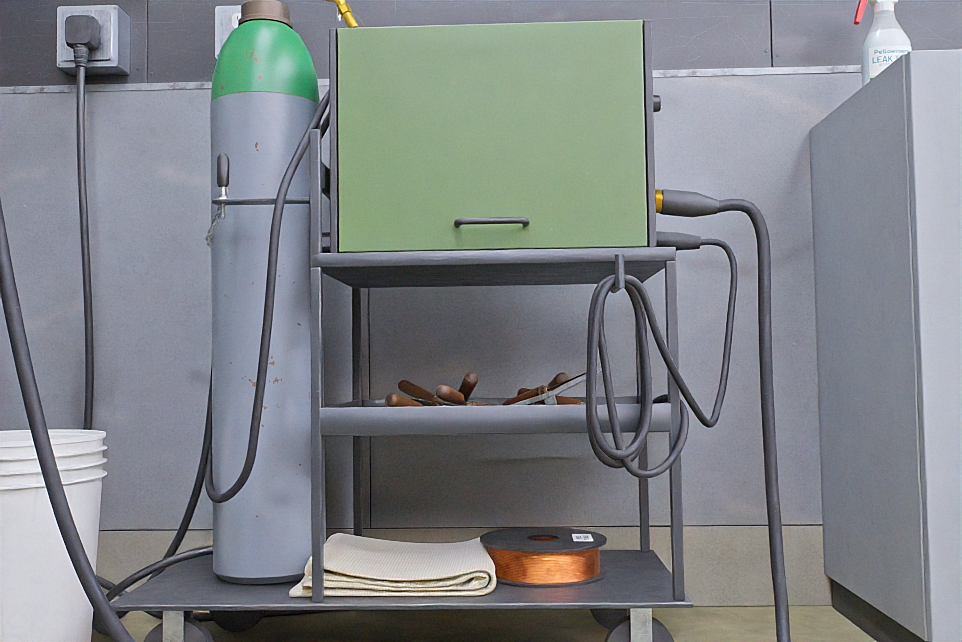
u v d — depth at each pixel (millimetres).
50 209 1870
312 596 1334
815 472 1787
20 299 1863
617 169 1391
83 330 1854
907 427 1384
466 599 1340
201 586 1444
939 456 1329
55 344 1855
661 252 1341
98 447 1456
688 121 1832
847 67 1824
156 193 1864
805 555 1780
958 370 1334
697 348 1808
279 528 1440
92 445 1432
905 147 1376
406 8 1864
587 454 1805
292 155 1486
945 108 1355
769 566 1781
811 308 1804
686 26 1842
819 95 1825
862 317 1556
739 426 1797
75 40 1787
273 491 1441
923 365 1337
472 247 1393
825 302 1740
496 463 1811
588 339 1266
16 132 1881
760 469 1791
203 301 1849
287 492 1449
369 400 1703
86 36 1787
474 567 1367
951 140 1352
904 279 1387
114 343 1851
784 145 1822
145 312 1852
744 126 1827
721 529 1788
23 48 1889
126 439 1840
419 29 1413
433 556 1508
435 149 1402
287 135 1483
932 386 1334
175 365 1844
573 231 1388
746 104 1829
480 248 1392
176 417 1838
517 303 1825
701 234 1819
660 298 1816
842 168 1640
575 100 1398
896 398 1423
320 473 1343
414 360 1827
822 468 1773
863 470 1563
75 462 1392
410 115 1407
